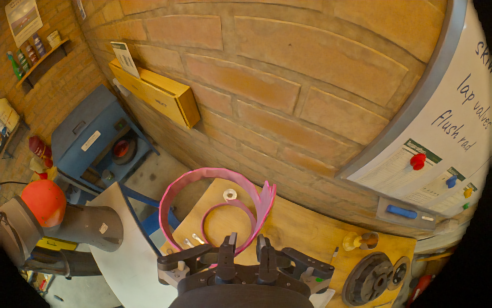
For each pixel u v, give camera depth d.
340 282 0.191
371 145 0.150
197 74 0.287
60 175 0.616
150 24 0.261
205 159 0.731
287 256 0.084
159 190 1.306
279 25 0.143
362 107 0.141
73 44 0.759
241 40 0.184
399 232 0.205
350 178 0.208
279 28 0.145
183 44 0.251
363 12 0.081
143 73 0.396
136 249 0.368
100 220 0.349
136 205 1.177
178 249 0.155
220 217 0.462
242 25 0.168
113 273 0.251
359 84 0.128
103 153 1.371
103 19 0.381
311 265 0.061
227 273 0.057
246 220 0.448
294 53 0.156
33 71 0.472
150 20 0.251
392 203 0.158
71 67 0.820
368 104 0.133
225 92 0.280
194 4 0.180
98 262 0.265
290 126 0.239
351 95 0.143
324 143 0.217
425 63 0.056
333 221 0.385
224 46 0.208
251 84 0.227
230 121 0.339
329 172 0.255
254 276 0.060
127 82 0.477
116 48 0.361
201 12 0.185
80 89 0.968
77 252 0.389
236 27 0.174
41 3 0.299
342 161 0.217
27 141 0.482
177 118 0.379
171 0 0.193
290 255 0.082
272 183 0.462
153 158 1.561
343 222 0.369
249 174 0.518
